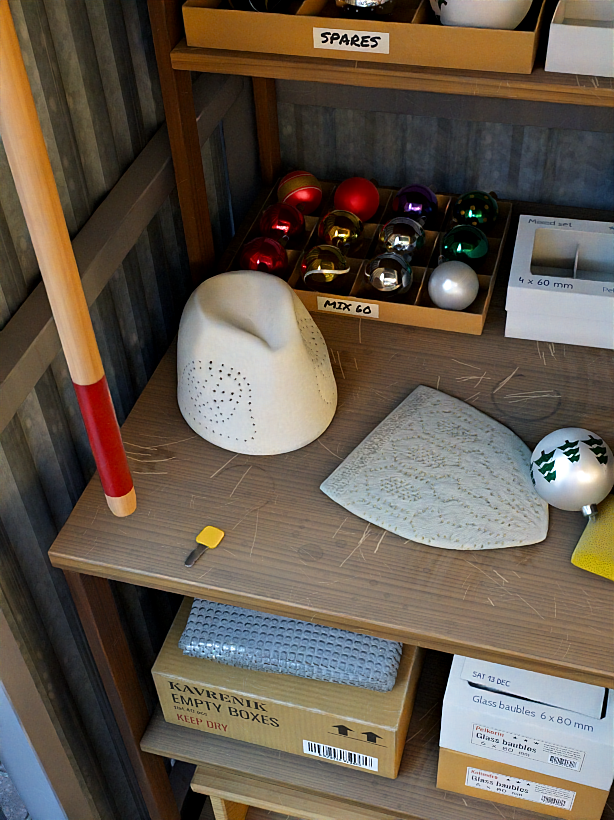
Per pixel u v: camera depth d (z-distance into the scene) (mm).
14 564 1065
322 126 1443
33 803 1196
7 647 990
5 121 614
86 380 762
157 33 1006
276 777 1214
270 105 1346
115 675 1143
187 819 1669
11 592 1075
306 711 1150
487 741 1094
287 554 953
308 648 1204
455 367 1131
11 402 923
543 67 950
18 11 927
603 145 1345
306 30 972
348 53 976
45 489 1135
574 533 955
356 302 1186
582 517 969
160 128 1230
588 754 1050
